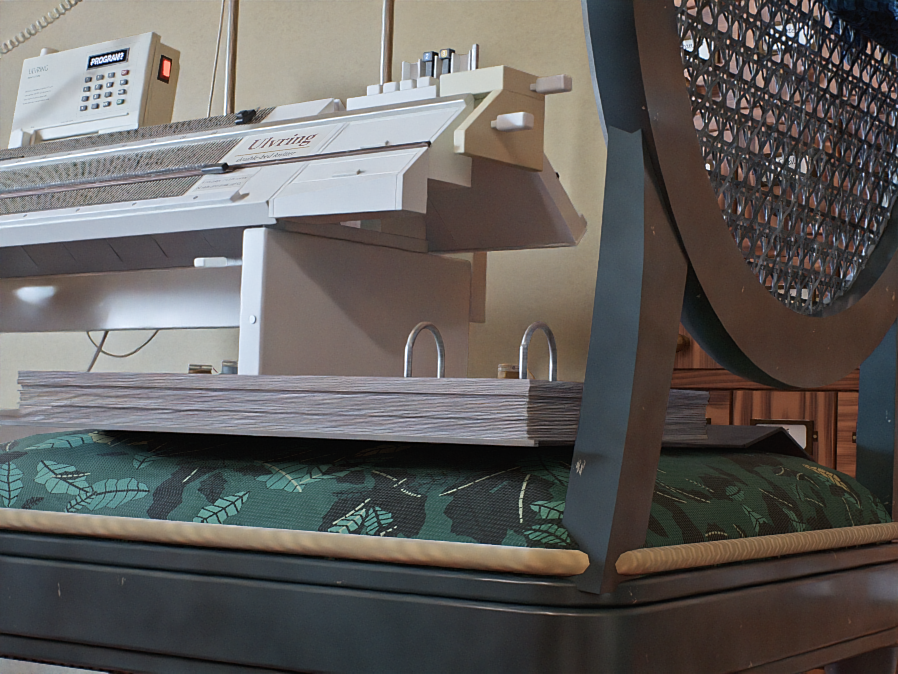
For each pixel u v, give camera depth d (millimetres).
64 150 1828
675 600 704
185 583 748
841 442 1429
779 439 1012
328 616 708
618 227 675
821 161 866
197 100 2472
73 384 814
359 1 2254
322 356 1501
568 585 660
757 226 796
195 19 2488
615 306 675
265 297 1444
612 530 659
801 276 851
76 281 2128
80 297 2120
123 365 2549
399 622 689
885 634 950
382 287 1567
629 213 672
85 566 780
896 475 967
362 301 1545
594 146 1969
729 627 747
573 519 669
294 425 746
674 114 682
